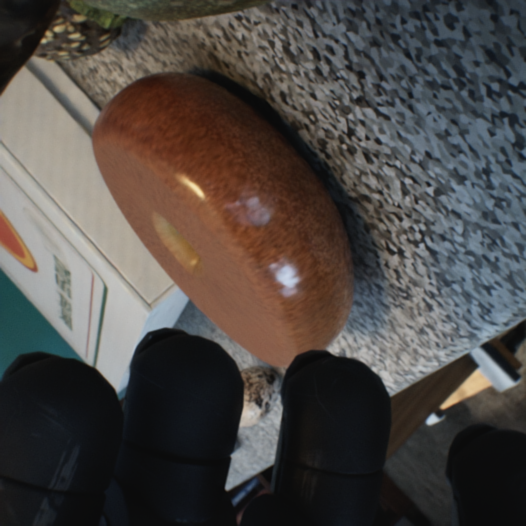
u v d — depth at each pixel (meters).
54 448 0.179
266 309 0.298
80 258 0.452
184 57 0.324
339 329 0.325
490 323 0.287
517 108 0.205
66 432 0.179
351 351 0.402
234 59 0.296
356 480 0.214
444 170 0.246
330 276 0.297
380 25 0.223
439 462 3.850
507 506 0.205
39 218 0.466
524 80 0.197
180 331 0.222
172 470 0.204
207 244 0.298
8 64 0.113
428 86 0.225
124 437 0.209
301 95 0.278
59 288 0.587
